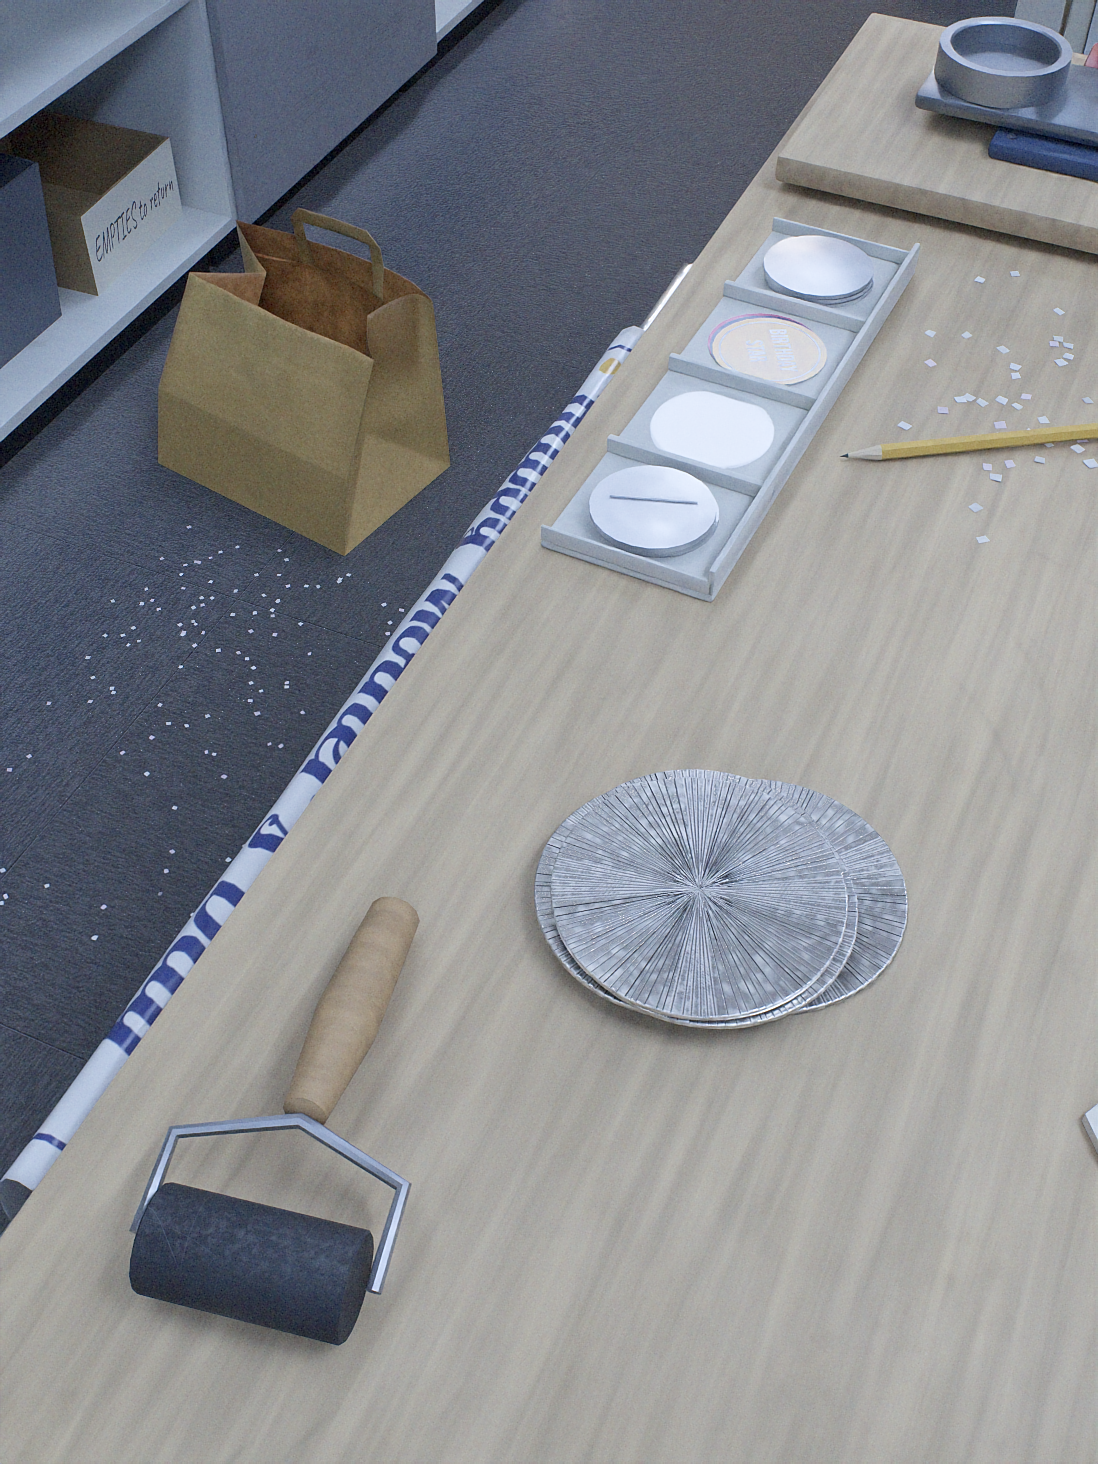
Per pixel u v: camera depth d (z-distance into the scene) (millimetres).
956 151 889
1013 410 768
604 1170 504
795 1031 538
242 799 1766
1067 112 875
